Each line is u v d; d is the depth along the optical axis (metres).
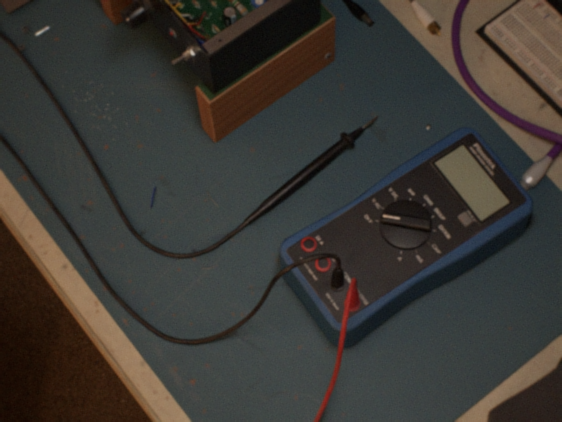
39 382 1.740
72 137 0.990
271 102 0.993
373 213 0.911
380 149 0.979
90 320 0.930
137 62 1.015
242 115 0.976
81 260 0.948
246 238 0.951
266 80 0.956
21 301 1.788
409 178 0.922
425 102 0.994
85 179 0.975
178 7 0.941
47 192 0.971
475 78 1.004
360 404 0.898
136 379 0.911
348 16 1.028
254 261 0.944
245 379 0.907
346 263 0.896
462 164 0.924
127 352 0.920
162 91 1.004
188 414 0.898
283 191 0.955
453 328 0.919
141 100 1.001
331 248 0.901
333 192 0.965
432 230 0.905
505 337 0.915
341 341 0.821
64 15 1.035
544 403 0.885
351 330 0.880
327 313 0.883
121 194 0.969
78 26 1.031
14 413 1.722
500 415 0.883
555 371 0.893
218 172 0.974
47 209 0.965
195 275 0.940
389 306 0.894
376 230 0.906
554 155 0.964
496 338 0.915
